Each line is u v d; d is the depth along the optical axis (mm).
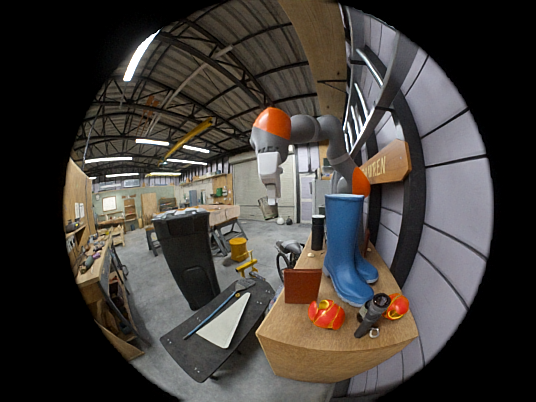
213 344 439
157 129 2526
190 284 961
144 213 4113
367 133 524
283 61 1254
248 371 360
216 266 2037
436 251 158
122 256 1309
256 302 966
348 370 119
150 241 1931
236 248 2242
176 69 780
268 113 312
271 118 311
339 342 150
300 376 227
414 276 245
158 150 3938
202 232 1083
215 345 435
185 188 8238
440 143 108
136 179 4870
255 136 345
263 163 255
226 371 312
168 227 813
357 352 109
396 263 322
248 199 5882
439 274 111
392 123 379
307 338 183
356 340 139
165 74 727
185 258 956
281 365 230
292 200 5085
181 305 951
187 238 981
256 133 337
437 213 177
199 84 1544
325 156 4335
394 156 334
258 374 340
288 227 4616
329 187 1809
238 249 2251
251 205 5863
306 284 293
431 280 139
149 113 1131
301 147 4728
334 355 132
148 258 1736
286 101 2639
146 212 4237
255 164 5482
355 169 606
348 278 319
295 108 2875
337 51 306
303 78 1711
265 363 466
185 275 938
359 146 752
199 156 6045
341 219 353
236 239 2445
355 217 326
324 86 780
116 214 2466
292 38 657
